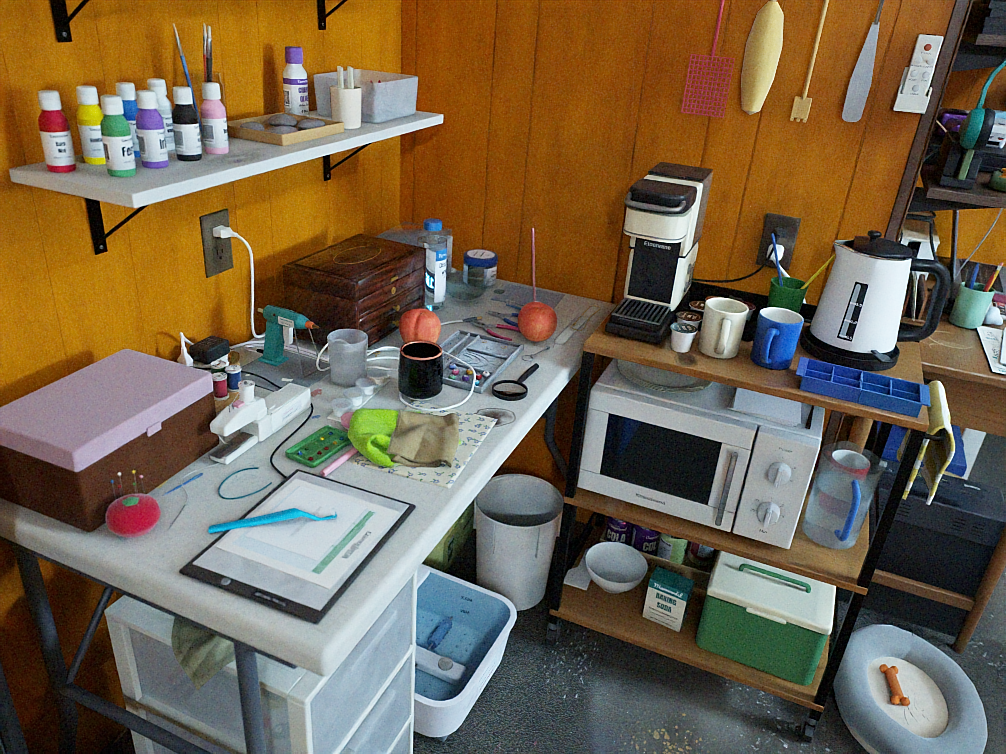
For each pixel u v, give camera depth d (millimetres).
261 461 1182
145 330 1323
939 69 1430
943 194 1532
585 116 1732
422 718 1564
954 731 1632
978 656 1924
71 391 1085
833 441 1792
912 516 1894
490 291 1881
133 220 1245
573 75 1707
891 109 1490
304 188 1632
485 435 1287
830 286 1484
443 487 1152
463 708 1585
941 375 1690
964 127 1450
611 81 1679
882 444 1696
